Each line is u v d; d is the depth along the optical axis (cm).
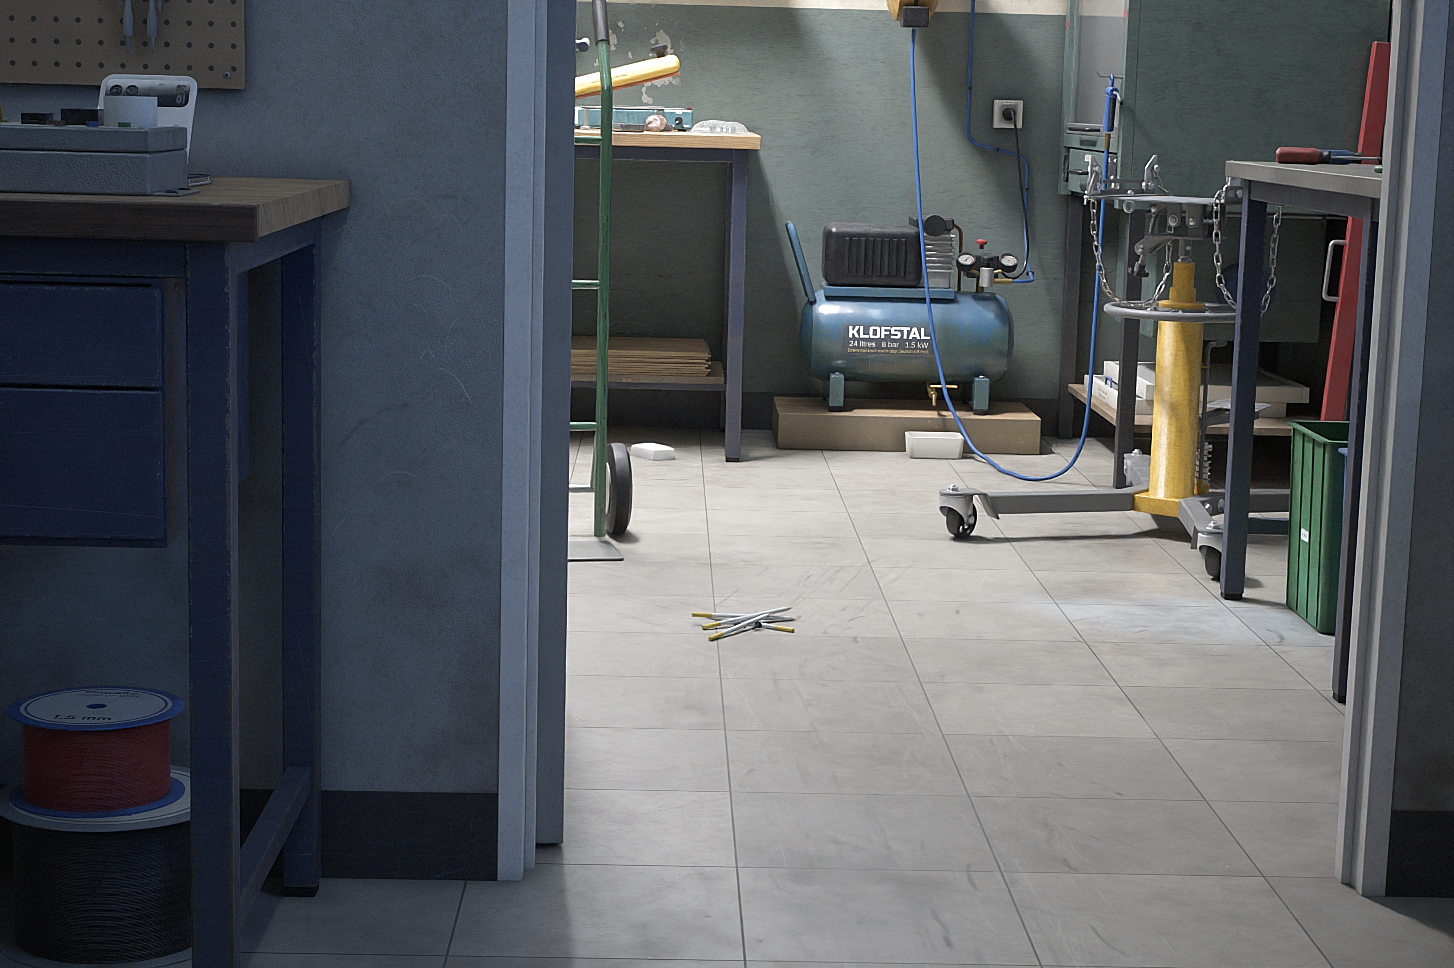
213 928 229.0
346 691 289.1
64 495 221.4
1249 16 589.4
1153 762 354.4
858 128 686.3
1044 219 691.7
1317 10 589.6
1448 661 291.9
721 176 687.5
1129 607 464.0
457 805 291.7
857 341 662.7
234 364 223.0
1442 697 292.6
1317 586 445.0
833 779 341.0
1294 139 594.4
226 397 221.0
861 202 689.6
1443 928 285.4
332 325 282.1
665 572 486.0
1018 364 698.1
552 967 264.8
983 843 313.4
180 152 238.6
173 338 224.6
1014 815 326.1
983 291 674.3
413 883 291.6
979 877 299.5
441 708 289.7
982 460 649.7
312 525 278.3
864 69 683.7
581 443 662.1
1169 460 535.6
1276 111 593.2
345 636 288.0
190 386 220.8
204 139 278.3
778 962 268.2
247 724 289.4
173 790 271.0
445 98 278.3
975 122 686.8
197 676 225.1
